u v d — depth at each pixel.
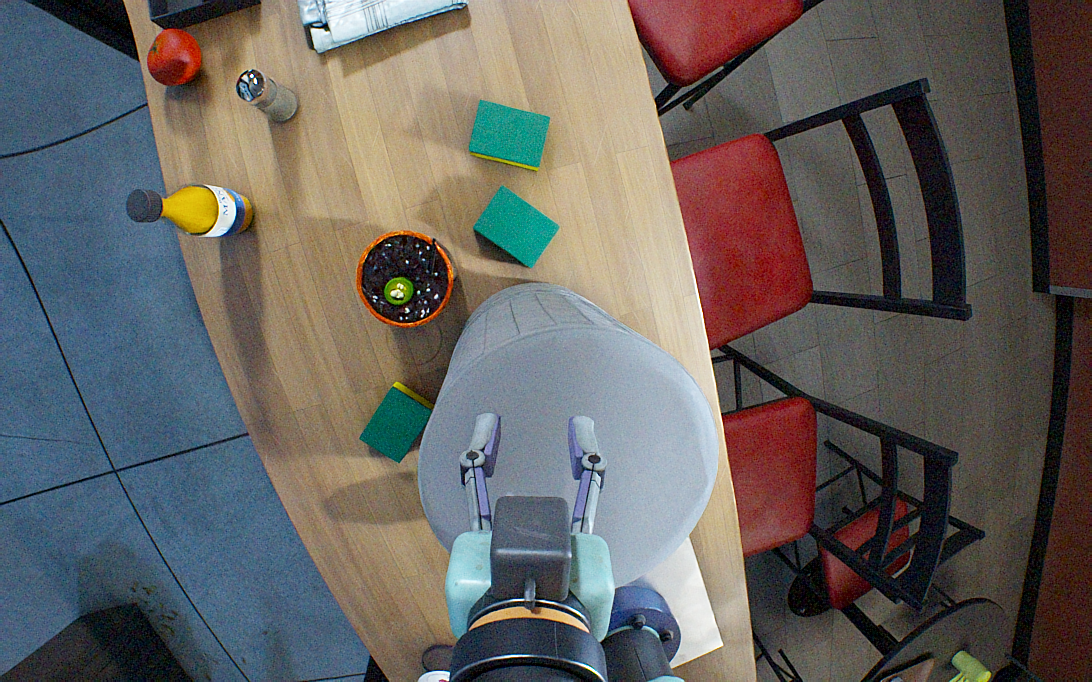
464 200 0.496
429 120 0.474
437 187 0.489
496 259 0.513
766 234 0.860
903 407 1.946
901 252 1.795
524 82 0.482
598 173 0.513
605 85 0.496
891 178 1.726
